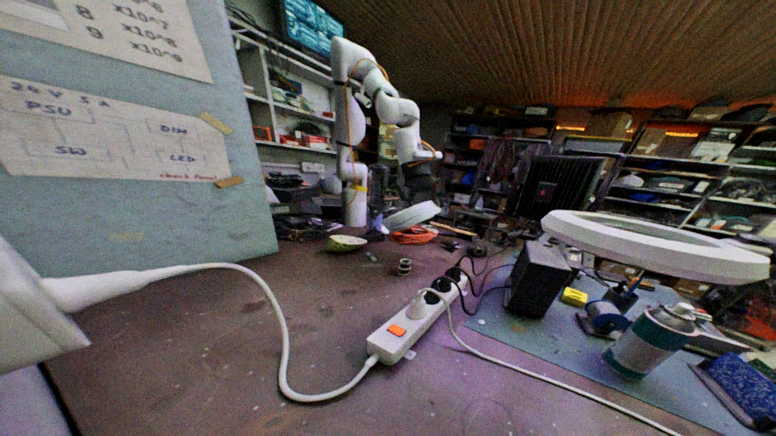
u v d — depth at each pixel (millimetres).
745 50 1158
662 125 1943
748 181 1935
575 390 309
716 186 1819
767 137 1688
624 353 341
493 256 788
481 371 321
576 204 689
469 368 324
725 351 417
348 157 1695
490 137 2455
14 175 267
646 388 331
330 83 1410
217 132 400
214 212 443
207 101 375
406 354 329
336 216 963
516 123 2467
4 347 126
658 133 1889
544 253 463
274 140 1233
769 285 1526
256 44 1009
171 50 324
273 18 1164
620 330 453
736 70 1334
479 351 357
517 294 443
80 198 310
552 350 380
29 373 221
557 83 1839
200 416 224
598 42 1262
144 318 329
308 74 1300
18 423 152
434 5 1157
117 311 334
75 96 278
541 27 1208
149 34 304
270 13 1147
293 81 1310
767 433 289
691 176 1904
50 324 136
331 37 1296
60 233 308
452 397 279
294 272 506
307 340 331
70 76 271
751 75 1361
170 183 377
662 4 958
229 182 440
